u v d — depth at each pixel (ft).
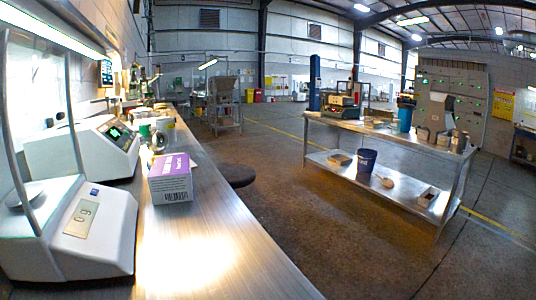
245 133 16.643
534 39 11.220
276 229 5.627
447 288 2.870
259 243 0.973
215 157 11.285
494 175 7.701
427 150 4.360
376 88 62.558
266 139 14.856
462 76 12.539
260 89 42.493
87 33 2.114
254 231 1.062
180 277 0.740
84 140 1.312
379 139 15.127
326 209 6.508
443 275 3.245
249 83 43.536
